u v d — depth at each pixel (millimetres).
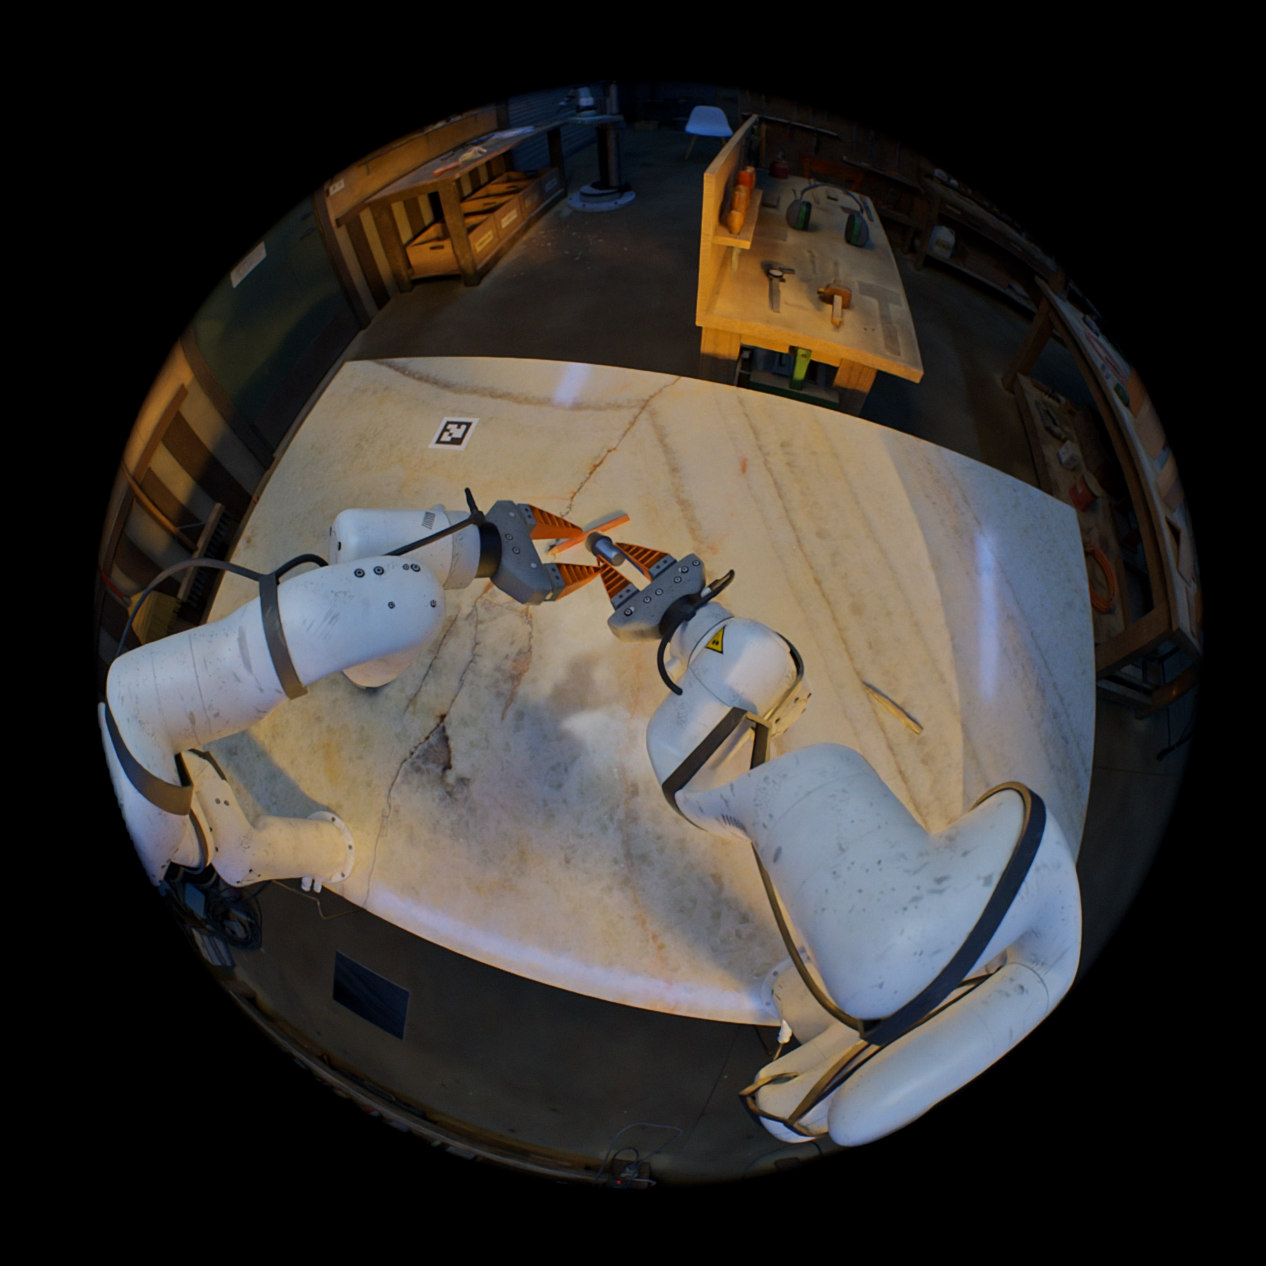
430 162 1710
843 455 922
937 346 2110
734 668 388
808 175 1784
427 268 2188
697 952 653
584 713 772
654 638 558
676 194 2696
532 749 755
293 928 1272
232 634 270
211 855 365
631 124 3939
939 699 767
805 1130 219
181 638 245
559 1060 1168
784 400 968
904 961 161
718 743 365
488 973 1273
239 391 1510
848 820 229
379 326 2220
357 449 956
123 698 177
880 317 946
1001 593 827
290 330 1663
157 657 219
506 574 490
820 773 262
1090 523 1571
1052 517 887
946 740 744
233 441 1602
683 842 709
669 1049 1186
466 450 937
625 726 765
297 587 289
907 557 850
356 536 371
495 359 1025
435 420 969
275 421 1852
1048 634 799
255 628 272
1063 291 1131
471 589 840
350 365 1063
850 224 997
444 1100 1057
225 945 1153
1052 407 1801
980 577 838
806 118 1599
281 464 962
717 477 903
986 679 775
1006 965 191
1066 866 160
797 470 909
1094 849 1286
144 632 1193
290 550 880
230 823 434
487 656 802
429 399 992
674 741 406
